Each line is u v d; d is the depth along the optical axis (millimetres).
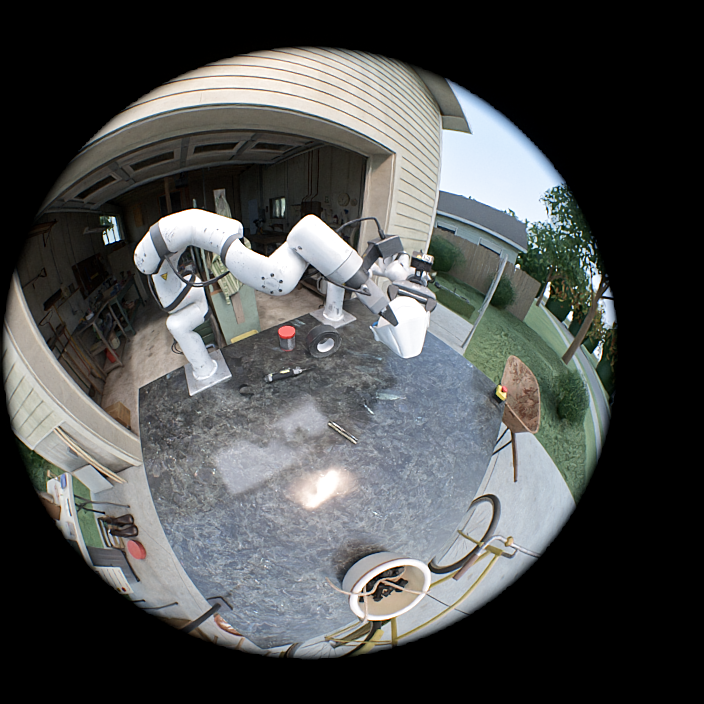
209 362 702
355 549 291
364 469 478
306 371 768
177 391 657
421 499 380
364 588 147
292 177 2702
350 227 2344
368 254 292
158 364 1914
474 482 369
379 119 443
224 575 194
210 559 227
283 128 474
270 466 484
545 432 922
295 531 339
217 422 579
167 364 1924
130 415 1330
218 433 548
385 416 614
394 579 168
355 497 415
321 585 202
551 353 2356
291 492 428
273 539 316
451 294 3773
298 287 3356
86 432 504
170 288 417
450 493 369
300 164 2337
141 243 232
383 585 152
